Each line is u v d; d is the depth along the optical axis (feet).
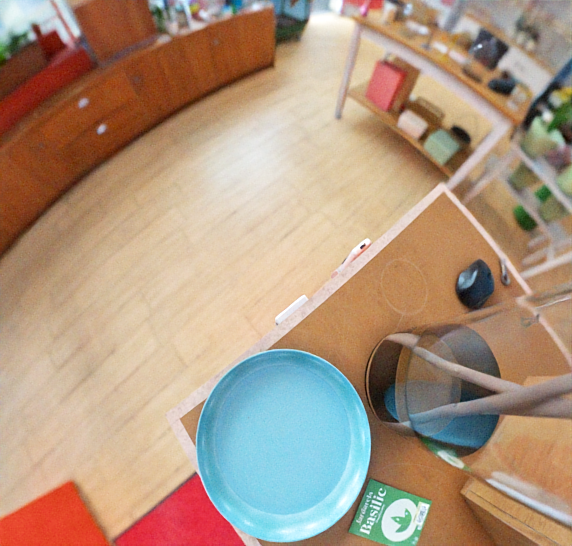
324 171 5.159
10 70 2.683
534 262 4.538
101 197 4.904
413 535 0.731
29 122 3.291
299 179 5.055
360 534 0.748
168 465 3.149
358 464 0.813
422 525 0.747
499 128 2.910
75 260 4.327
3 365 3.455
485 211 4.993
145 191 4.935
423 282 1.143
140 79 4.389
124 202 4.836
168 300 4.082
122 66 3.880
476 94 2.909
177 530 2.776
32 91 3.215
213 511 2.924
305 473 0.832
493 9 5.044
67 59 3.336
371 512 0.779
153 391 3.541
